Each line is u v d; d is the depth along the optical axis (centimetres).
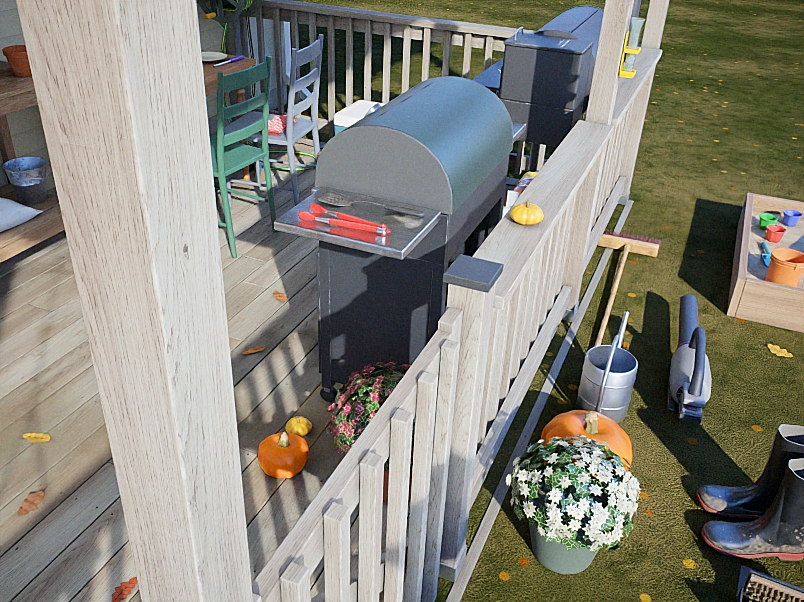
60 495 244.9
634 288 375.4
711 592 222.8
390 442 146.4
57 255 381.2
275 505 244.6
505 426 259.1
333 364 279.2
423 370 158.8
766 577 214.1
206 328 70.3
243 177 471.8
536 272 271.7
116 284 63.9
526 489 213.1
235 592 89.2
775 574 229.3
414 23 461.0
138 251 61.0
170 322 65.0
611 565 229.5
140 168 57.1
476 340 179.2
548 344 311.1
